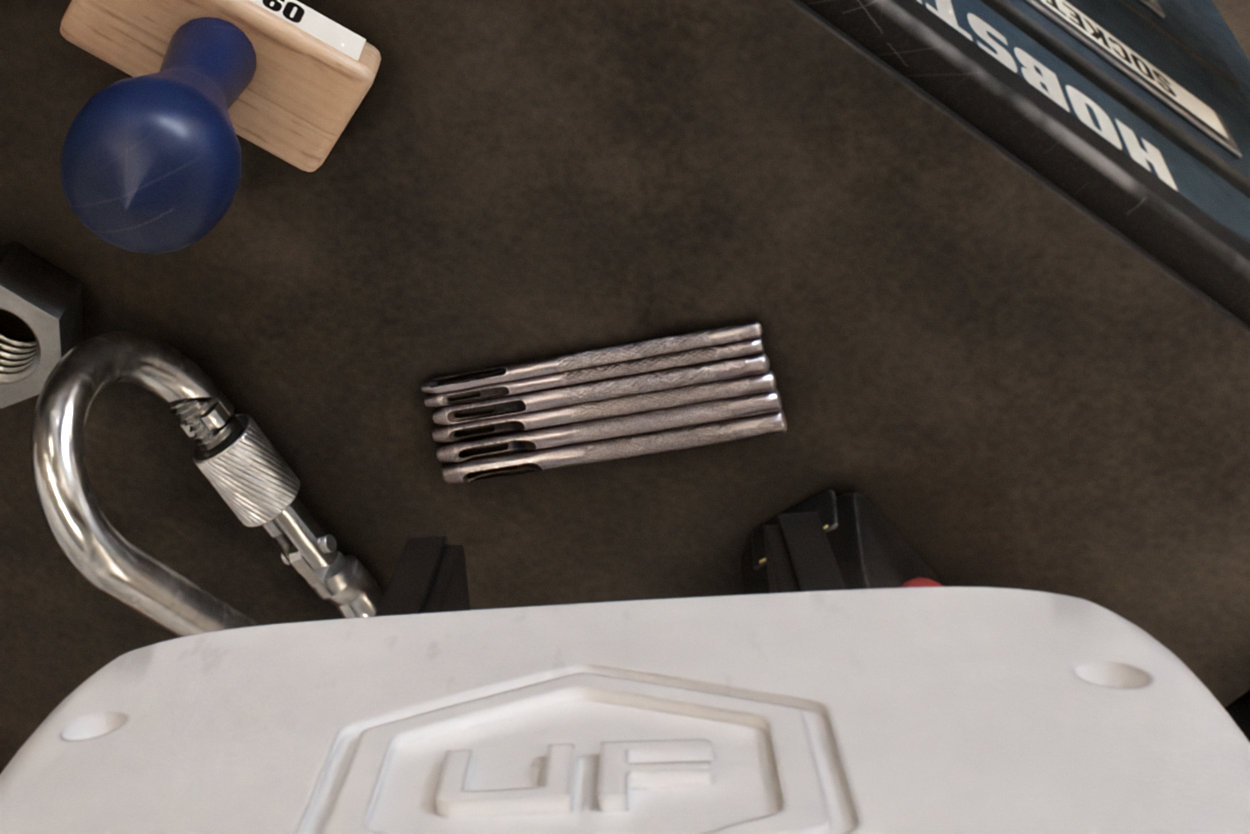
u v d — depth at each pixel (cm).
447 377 40.1
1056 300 37.1
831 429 39.3
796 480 40.1
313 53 35.4
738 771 12.9
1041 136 36.0
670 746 13.2
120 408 42.2
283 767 13.7
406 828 12.5
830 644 15.1
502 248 38.6
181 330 40.9
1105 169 36.1
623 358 38.9
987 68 35.8
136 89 31.1
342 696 15.0
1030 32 43.0
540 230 38.3
